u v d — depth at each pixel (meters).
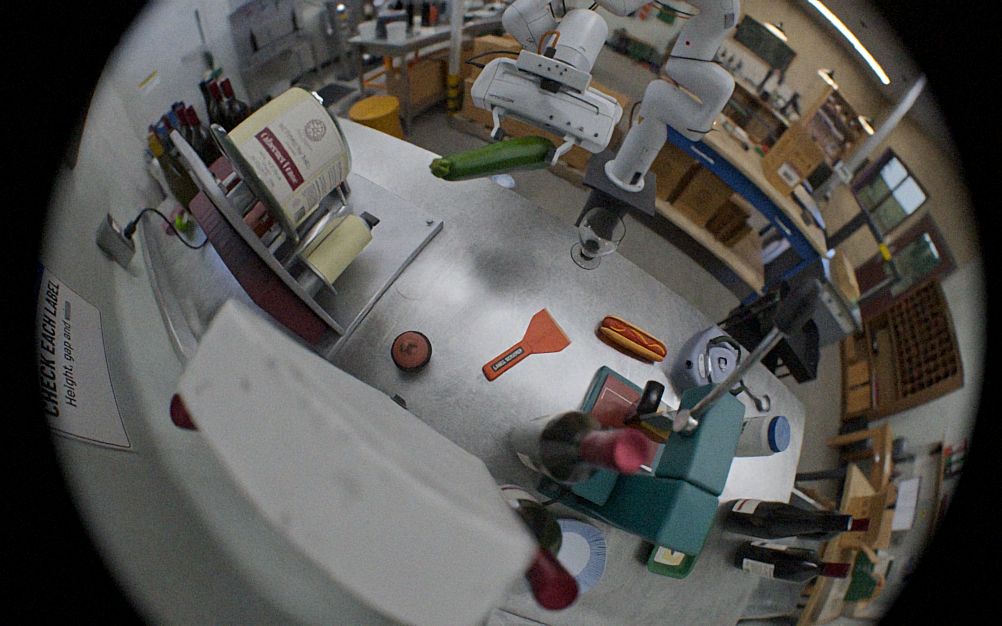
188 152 0.107
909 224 1.017
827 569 0.146
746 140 1.329
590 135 0.323
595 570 0.344
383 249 0.507
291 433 0.089
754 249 1.791
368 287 0.474
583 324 0.532
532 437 0.291
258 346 0.099
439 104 2.198
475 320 0.503
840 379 1.831
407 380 0.446
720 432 0.245
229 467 0.075
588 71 0.307
